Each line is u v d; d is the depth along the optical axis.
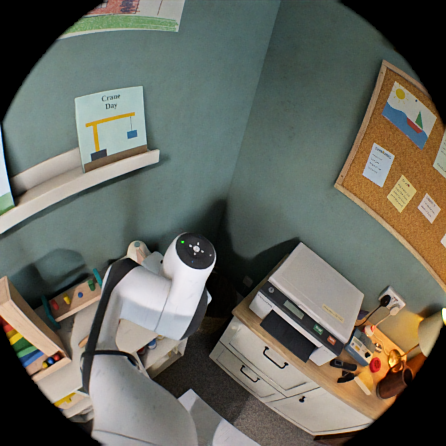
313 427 0.830
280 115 0.891
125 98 0.488
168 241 1.104
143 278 0.330
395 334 0.791
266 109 0.923
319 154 0.843
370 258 0.825
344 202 0.841
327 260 0.998
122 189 0.698
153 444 0.104
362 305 0.918
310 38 0.620
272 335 0.719
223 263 1.579
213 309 1.593
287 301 0.734
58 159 0.434
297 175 0.956
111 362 0.175
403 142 0.550
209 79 0.686
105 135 0.484
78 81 0.362
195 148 0.867
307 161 0.895
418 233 0.608
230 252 1.480
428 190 0.527
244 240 1.348
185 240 0.355
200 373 1.220
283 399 0.885
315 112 0.776
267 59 0.798
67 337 0.541
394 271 0.745
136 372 0.178
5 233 0.372
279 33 0.692
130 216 0.800
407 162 0.566
